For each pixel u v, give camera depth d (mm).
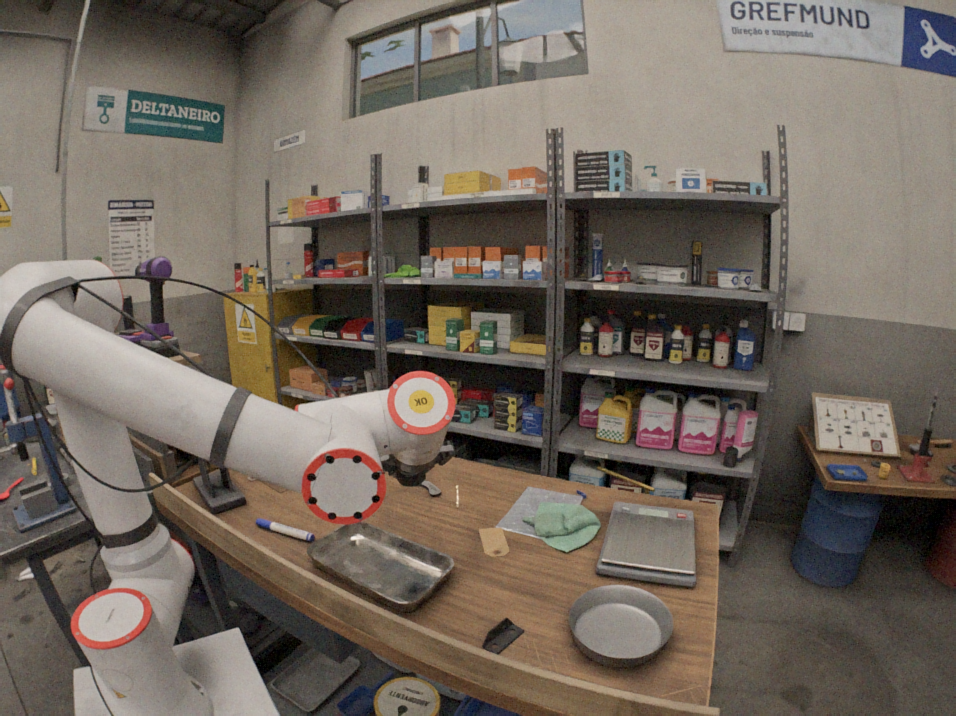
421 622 588
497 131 2456
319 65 2980
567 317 2483
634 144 2119
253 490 952
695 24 1800
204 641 585
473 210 2444
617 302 2334
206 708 434
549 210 1938
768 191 1838
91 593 1273
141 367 336
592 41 2082
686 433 1949
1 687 758
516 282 2081
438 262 2339
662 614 545
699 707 347
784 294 1528
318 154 3124
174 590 496
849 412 1656
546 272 2203
